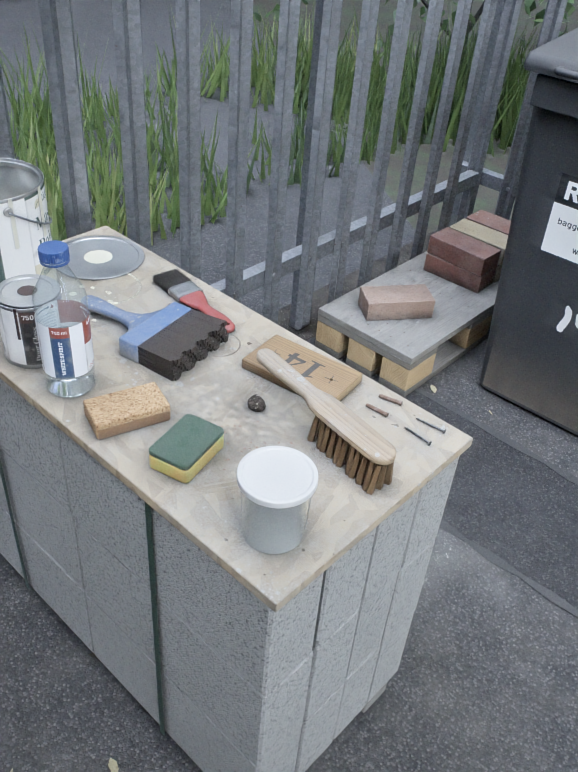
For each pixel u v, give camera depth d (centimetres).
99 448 104.8
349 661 122.1
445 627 163.6
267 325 132.0
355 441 99.9
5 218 117.8
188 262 189.0
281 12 174.8
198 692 116.4
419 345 223.4
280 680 101.8
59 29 137.3
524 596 171.7
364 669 130.1
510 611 168.2
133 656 131.3
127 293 137.4
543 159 184.2
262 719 104.2
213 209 315.0
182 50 158.5
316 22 195.8
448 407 224.1
